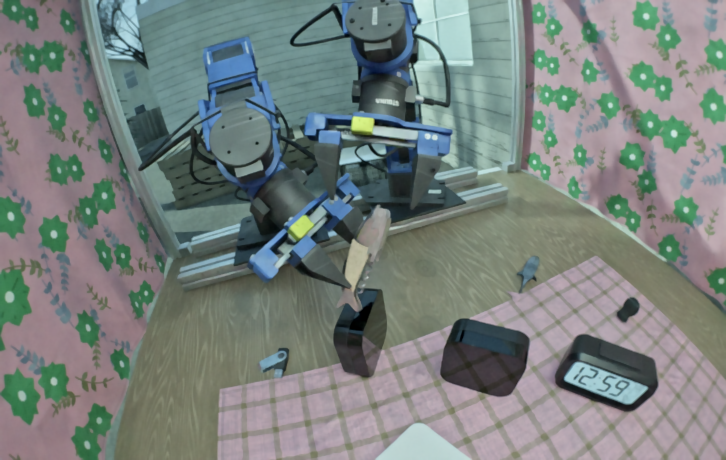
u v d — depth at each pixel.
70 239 0.331
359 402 0.331
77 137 0.371
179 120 3.861
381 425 0.301
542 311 0.388
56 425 0.197
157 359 0.418
